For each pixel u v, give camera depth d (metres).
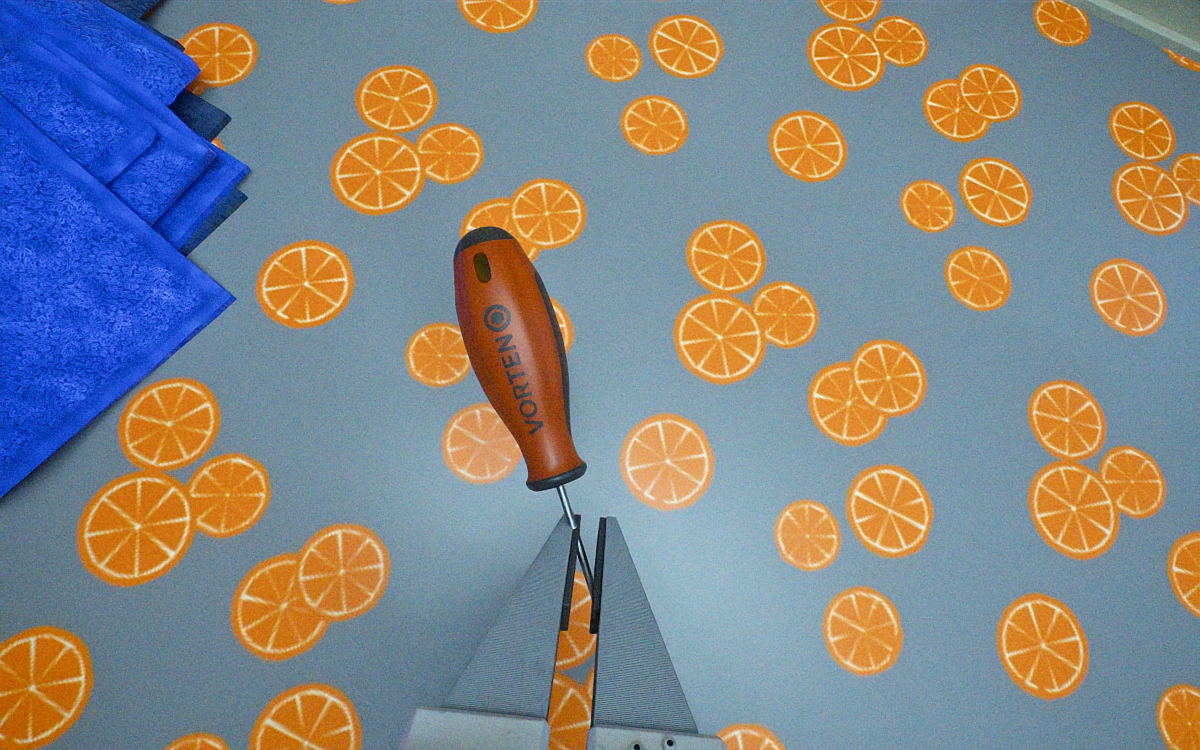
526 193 0.283
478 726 0.105
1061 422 0.279
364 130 0.284
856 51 0.321
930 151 0.310
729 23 0.318
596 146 0.293
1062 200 0.310
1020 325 0.290
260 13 0.294
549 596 0.136
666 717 0.112
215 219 0.262
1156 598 0.263
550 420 0.152
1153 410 0.285
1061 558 0.263
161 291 0.248
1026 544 0.263
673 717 0.112
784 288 0.283
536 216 0.281
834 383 0.274
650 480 0.255
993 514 0.265
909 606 0.252
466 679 0.115
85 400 0.234
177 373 0.249
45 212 0.218
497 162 0.286
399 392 0.255
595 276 0.276
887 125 0.311
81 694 0.218
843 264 0.289
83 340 0.232
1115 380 0.287
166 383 0.247
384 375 0.256
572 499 0.250
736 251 0.286
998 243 0.300
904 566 0.256
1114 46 0.339
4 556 0.226
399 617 0.233
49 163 0.218
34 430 0.224
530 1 0.310
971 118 0.317
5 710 0.214
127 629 0.224
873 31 0.326
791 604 0.248
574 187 0.286
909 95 0.317
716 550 0.251
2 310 0.214
